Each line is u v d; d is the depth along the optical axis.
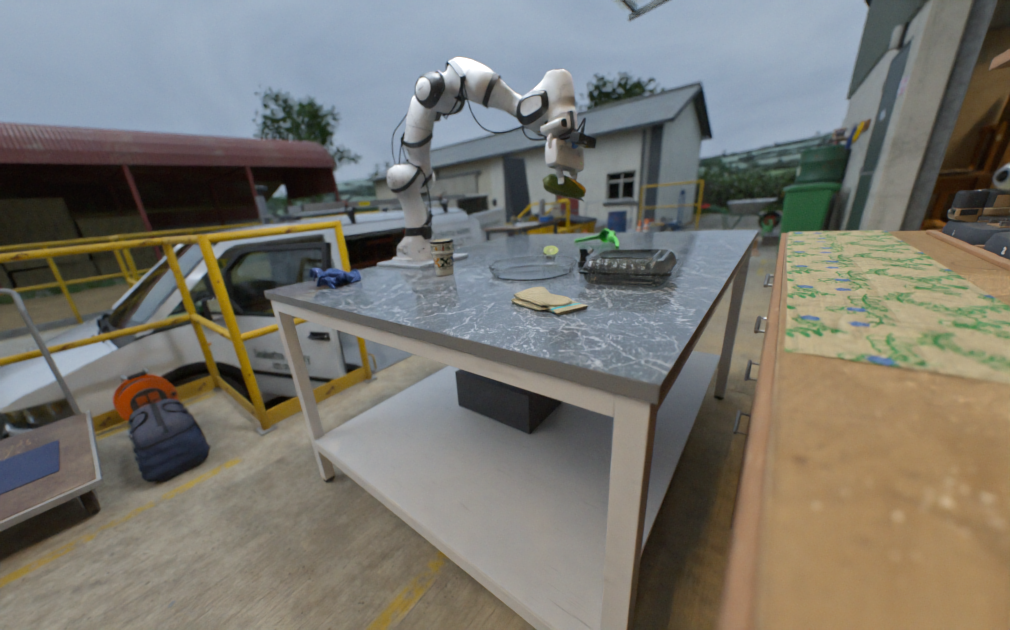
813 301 0.541
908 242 0.878
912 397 0.300
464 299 0.889
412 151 1.382
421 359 2.692
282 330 1.287
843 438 0.262
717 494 1.290
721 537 1.133
